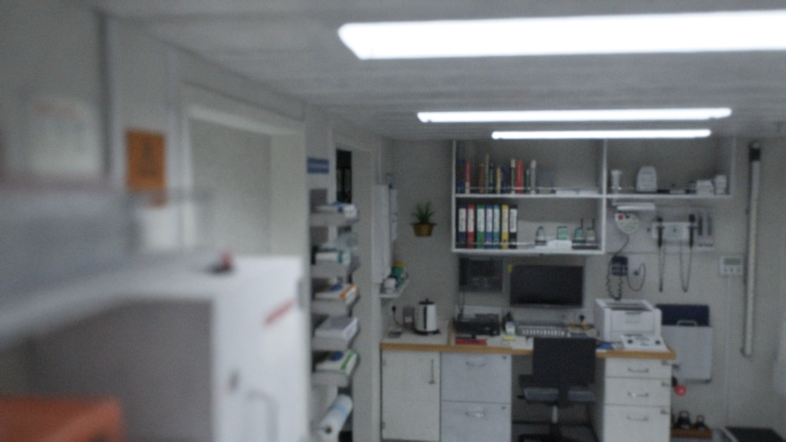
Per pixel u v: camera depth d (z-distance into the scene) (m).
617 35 1.130
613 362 4.088
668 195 4.352
